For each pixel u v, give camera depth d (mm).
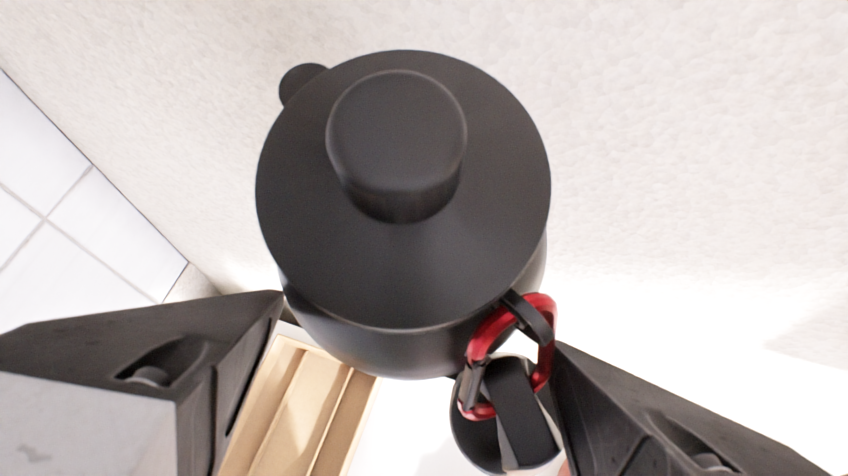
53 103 357
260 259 500
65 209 418
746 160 188
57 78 322
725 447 79
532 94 197
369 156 61
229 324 90
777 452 81
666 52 162
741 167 191
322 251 74
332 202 74
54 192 404
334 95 81
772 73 155
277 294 117
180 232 517
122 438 50
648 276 281
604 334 368
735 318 286
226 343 80
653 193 221
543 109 202
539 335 78
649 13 153
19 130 362
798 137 171
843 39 139
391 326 73
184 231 509
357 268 73
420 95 63
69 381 58
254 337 95
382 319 73
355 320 73
